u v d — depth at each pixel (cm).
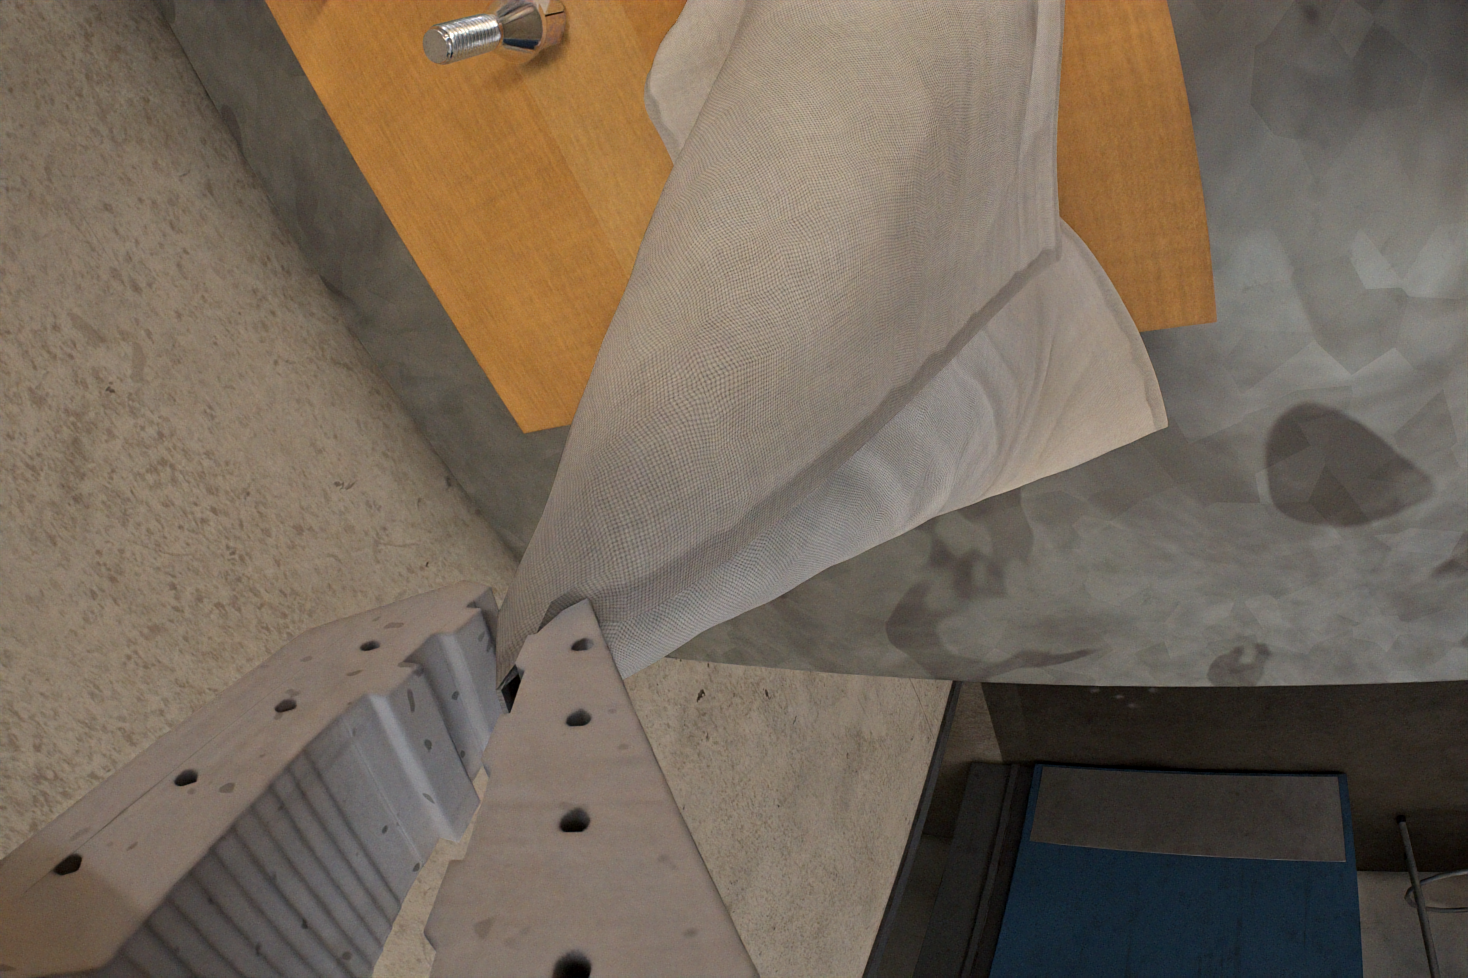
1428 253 12.8
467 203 24.9
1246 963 116.9
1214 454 19.5
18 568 20.8
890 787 95.1
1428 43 10.0
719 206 7.6
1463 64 9.9
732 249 7.4
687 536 6.9
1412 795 132.4
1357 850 155.9
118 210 24.6
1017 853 172.6
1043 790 179.8
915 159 8.3
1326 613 20.9
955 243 10.2
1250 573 21.5
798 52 8.2
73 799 21.3
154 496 26.3
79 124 22.6
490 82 20.9
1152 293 16.9
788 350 7.5
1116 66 13.7
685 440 6.8
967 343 12.5
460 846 38.3
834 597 32.3
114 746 23.3
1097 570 24.6
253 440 30.7
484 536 42.8
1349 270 14.2
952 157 9.1
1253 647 23.5
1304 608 21.3
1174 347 18.0
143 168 25.5
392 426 37.7
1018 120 11.5
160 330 26.7
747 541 7.8
